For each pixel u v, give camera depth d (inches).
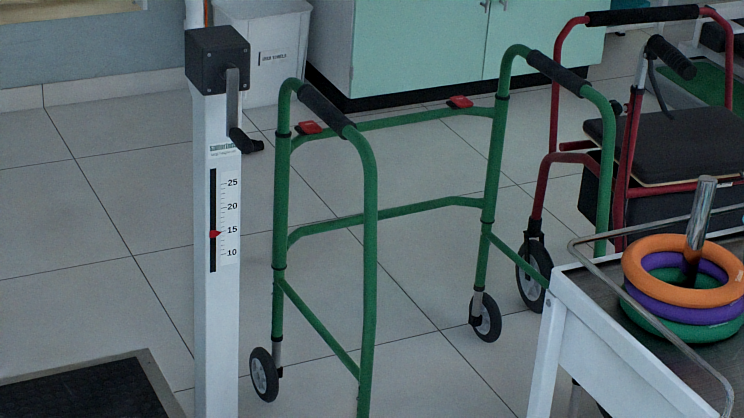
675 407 60.37
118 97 166.17
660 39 100.16
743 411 59.18
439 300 128.14
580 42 175.11
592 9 173.34
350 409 111.75
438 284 130.78
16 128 156.31
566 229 142.65
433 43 164.15
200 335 97.85
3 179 144.65
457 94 172.61
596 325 65.23
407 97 169.09
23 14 154.93
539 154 159.09
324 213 142.39
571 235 141.52
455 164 155.17
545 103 173.14
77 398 101.21
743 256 69.53
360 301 127.07
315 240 137.04
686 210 113.74
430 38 163.57
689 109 121.25
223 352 98.17
